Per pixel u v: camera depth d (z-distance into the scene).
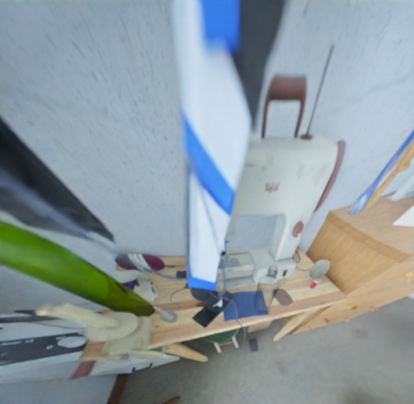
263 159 0.242
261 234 0.567
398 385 1.042
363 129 0.461
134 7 0.291
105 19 0.292
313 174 0.282
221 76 0.118
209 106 0.123
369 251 0.479
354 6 0.349
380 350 1.187
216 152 0.138
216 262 0.227
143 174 0.377
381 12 0.367
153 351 0.339
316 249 0.666
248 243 0.582
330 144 0.271
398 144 0.532
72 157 0.359
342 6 0.344
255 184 0.258
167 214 0.435
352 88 0.403
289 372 1.005
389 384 1.038
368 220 0.526
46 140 0.348
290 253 0.424
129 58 0.306
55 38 0.298
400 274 0.539
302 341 1.171
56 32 0.296
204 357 0.916
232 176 0.151
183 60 0.126
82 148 0.352
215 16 0.104
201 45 0.108
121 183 0.384
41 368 0.495
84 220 0.199
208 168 0.142
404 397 1.003
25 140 0.349
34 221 0.190
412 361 1.156
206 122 0.127
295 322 0.704
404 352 1.195
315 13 0.335
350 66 0.384
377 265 0.466
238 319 0.378
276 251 0.414
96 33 0.296
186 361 0.987
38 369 0.496
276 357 1.064
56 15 0.291
